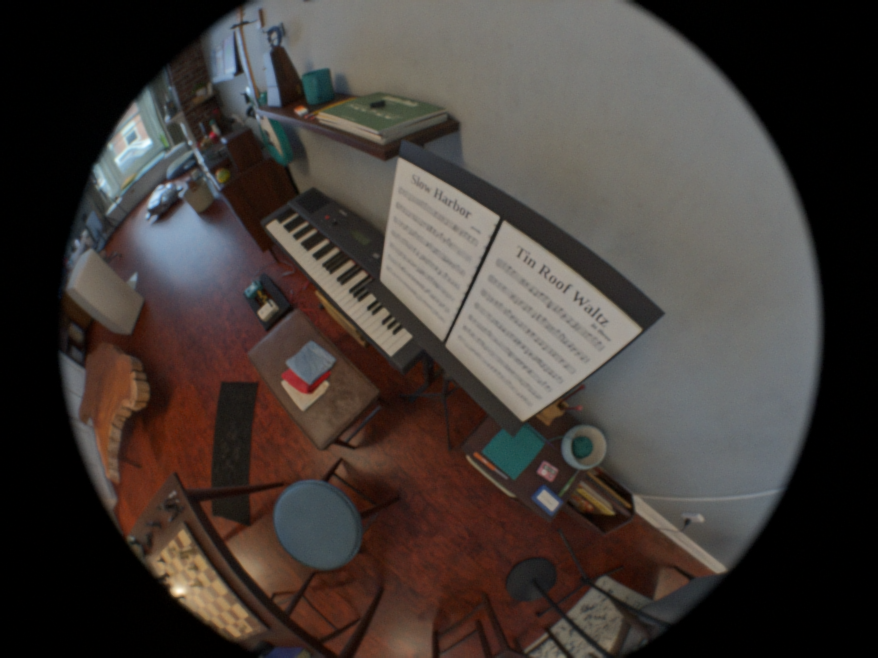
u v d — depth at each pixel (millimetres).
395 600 897
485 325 432
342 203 1186
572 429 812
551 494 749
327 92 541
